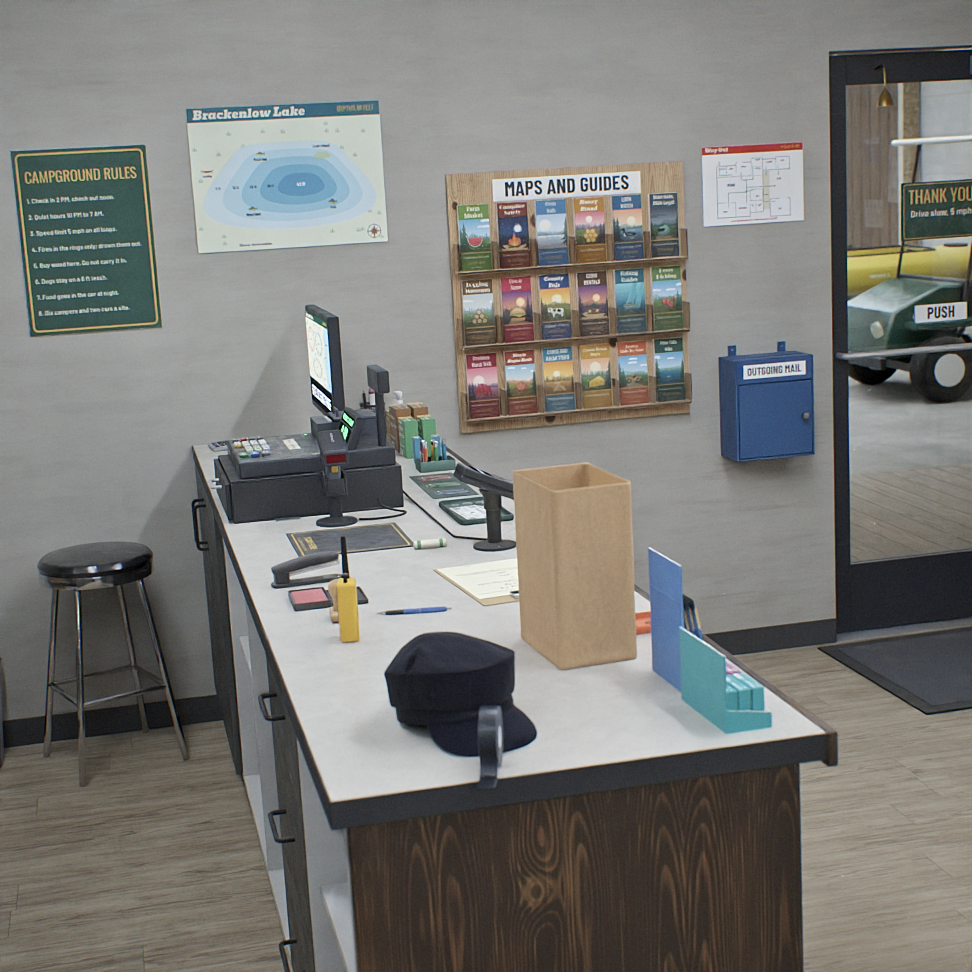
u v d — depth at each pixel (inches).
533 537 107.04
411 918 87.68
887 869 156.03
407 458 184.67
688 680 96.34
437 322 207.37
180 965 144.72
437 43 201.19
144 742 203.11
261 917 153.21
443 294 206.91
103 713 206.07
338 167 200.85
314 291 203.07
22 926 154.18
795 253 216.92
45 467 199.29
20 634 202.16
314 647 112.80
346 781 87.58
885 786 176.20
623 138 208.74
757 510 222.22
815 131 214.55
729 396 214.24
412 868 87.18
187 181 197.20
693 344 215.86
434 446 175.71
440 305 207.07
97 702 189.70
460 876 87.91
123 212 195.91
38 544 200.73
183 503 203.96
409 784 86.65
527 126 205.60
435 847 87.27
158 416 201.35
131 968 144.69
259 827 162.61
